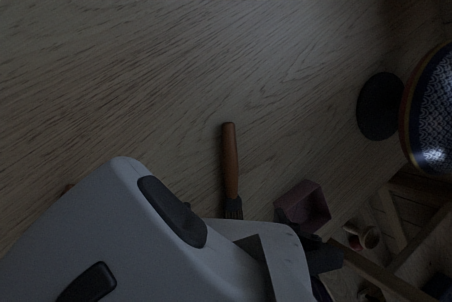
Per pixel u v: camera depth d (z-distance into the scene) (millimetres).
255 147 350
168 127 301
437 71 302
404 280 590
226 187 331
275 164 368
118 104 276
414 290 527
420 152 323
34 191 259
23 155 250
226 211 335
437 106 299
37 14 236
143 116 288
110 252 87
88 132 269
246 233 192
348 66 389
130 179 92
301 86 362
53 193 266
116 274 86
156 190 100
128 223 87
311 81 367
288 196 374
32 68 241
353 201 445
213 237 105
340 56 380
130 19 266
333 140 403
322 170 404
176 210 103
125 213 88
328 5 356
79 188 94
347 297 999
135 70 276
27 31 235
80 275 90
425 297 509
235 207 337
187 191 323
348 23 375
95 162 277
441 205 663
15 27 231
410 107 310
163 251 84
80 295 86
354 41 385
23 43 236
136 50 273
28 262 94
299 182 391
